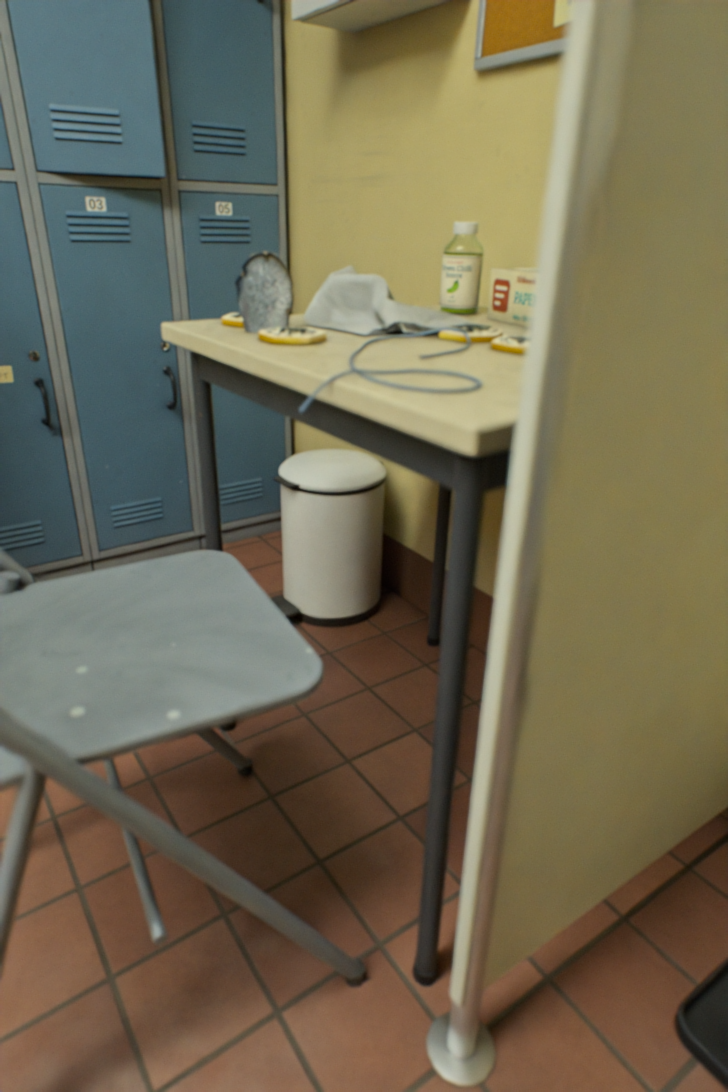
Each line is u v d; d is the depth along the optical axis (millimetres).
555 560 563
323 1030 843
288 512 1587
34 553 1754
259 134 1693
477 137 1256
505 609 556
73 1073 801
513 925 771
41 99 1426
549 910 811
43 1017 854
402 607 1750
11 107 1410
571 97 410
